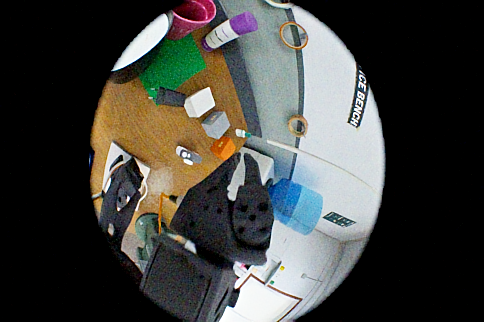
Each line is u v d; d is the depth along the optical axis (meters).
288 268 1.084
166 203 0.303
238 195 0.054
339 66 0.099
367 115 0.092
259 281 1.102
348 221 0.456
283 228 1.092
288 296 0.702
